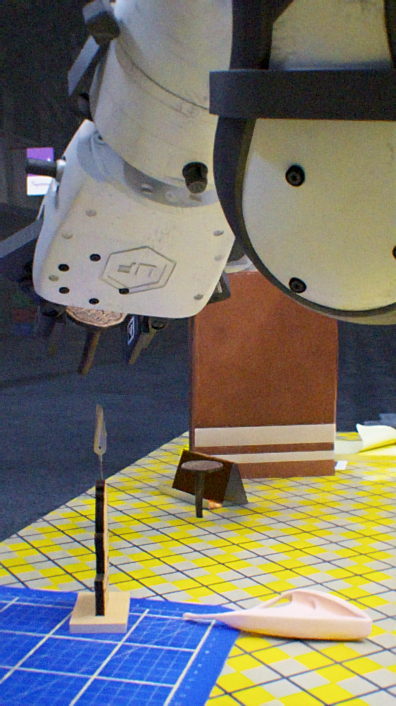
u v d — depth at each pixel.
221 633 0.569
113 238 0.437
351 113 0.229
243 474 1.046
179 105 0.352
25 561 0.728
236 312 1.027
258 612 0.575
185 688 0.491
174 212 0.411
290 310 1.037
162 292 0.479
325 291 0.268
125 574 0.695
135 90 0.358
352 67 0.228
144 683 0.497
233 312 1.027
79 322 0.532
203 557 0.740
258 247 0.273
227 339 1.028
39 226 0.466
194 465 0.862
